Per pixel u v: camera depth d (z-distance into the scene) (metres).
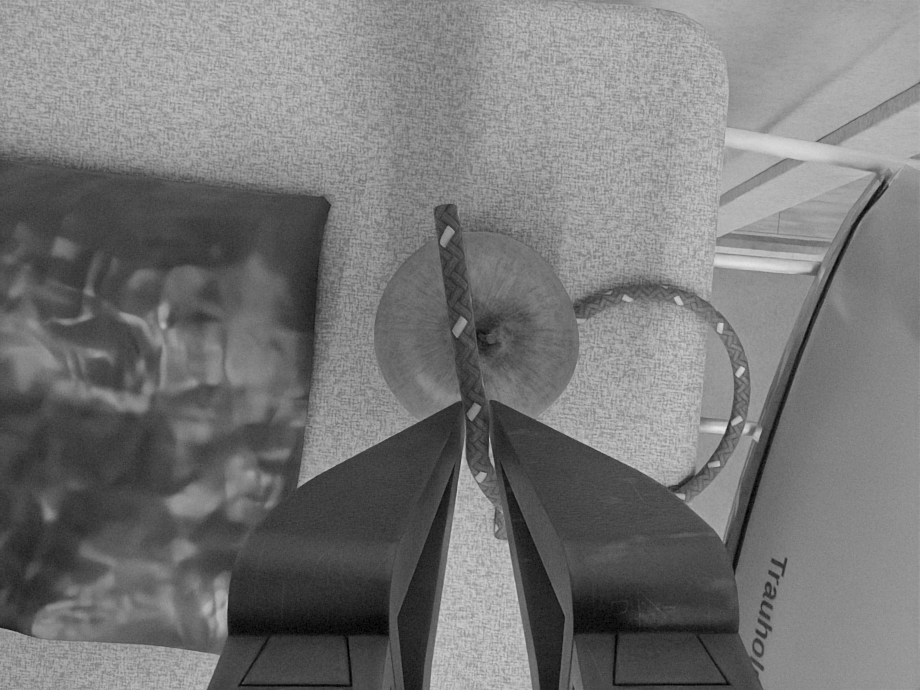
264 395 0.204
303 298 0.200
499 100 0.213
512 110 0.213
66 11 0.212
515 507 0.119
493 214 0.213
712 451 1.096
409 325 0.158
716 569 0.068
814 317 0.226
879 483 0.177
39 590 0.202
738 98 0.419
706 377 1.096
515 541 0.113
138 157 0.212
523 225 0.213
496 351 0.163
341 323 0.213
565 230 0.213
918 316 0.183
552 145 0.213
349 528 0.075
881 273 0.201
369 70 0.212
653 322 0.213
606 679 0.063
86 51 0.212
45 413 0.203
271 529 0.074
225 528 0.204
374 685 0.064
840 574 0.180
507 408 0.134
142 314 0.191
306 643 0.068
